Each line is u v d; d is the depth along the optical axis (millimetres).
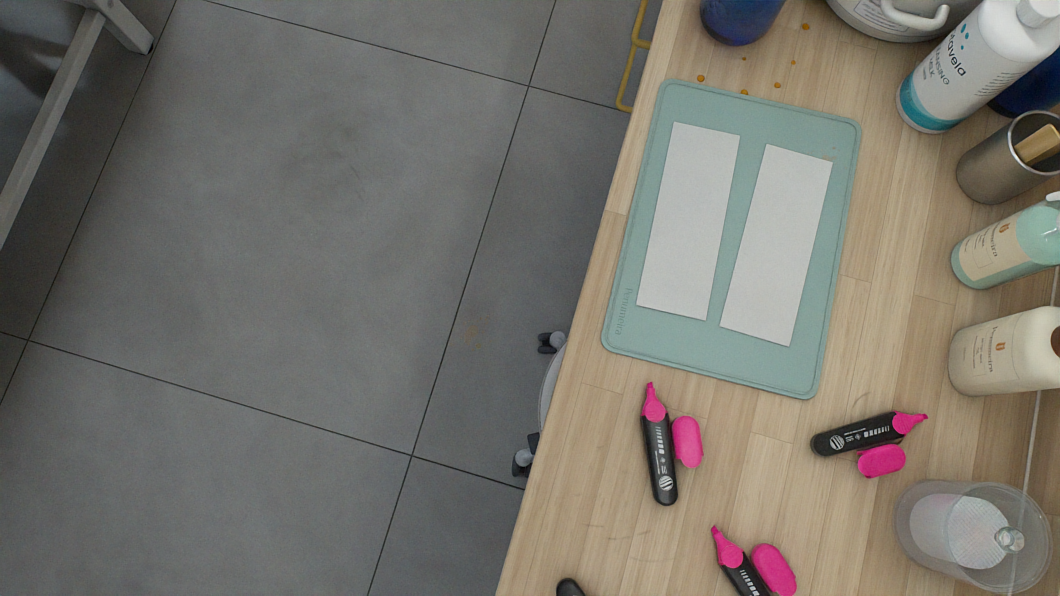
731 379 695
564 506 674
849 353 702
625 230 729
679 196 732
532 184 1668
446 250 1637
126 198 1666
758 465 681
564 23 1752
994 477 678
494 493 1527
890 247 724
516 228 1647
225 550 1506
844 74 763
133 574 1497
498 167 1677
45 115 1499
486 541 1507
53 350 1594
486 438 1551
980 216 730
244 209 1659
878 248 724
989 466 680
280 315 1608
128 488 1533
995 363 626
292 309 1611
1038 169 701
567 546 667
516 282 1621
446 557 1501
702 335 703
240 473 1538
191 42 1747
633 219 727
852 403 692
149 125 1703
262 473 1538
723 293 712
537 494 676
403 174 1675
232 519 1519
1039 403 689
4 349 1595
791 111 751
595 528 670
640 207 731
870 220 730
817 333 703
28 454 1549
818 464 681
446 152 1685
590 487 678
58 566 1501
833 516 671
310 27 1754
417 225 1649
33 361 1590
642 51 1736
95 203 1664
